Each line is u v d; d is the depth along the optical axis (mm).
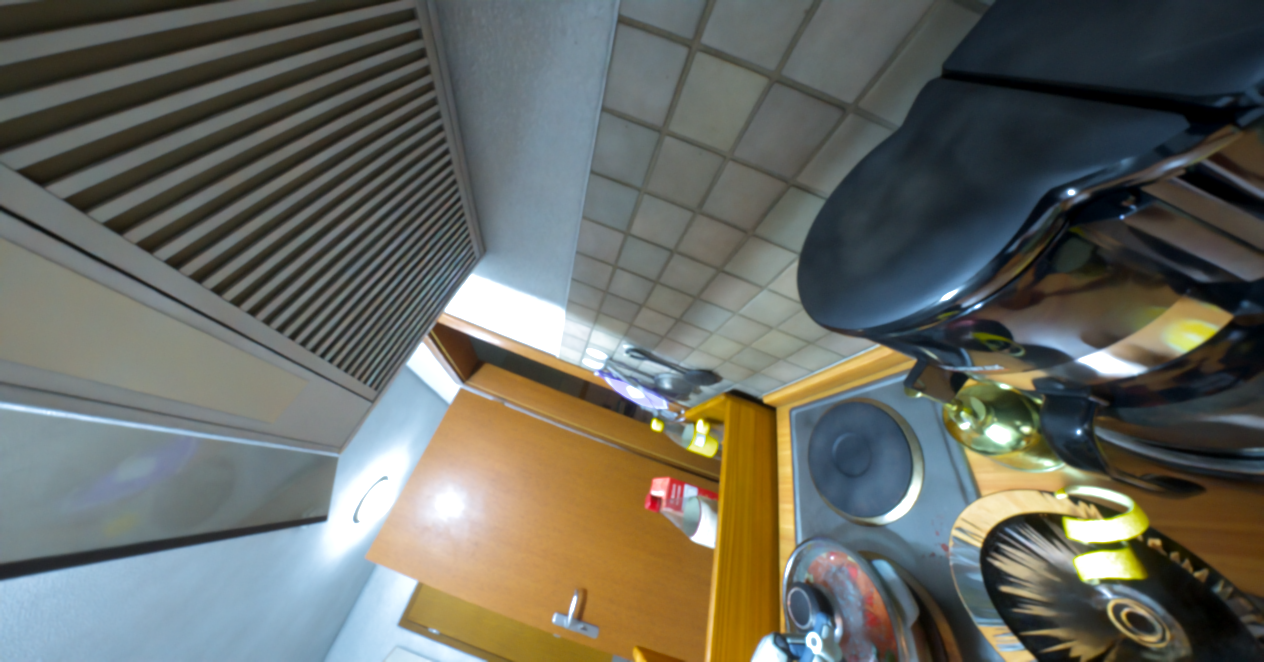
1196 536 175
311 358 277
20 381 121
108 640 753
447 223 426
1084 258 110
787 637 225
